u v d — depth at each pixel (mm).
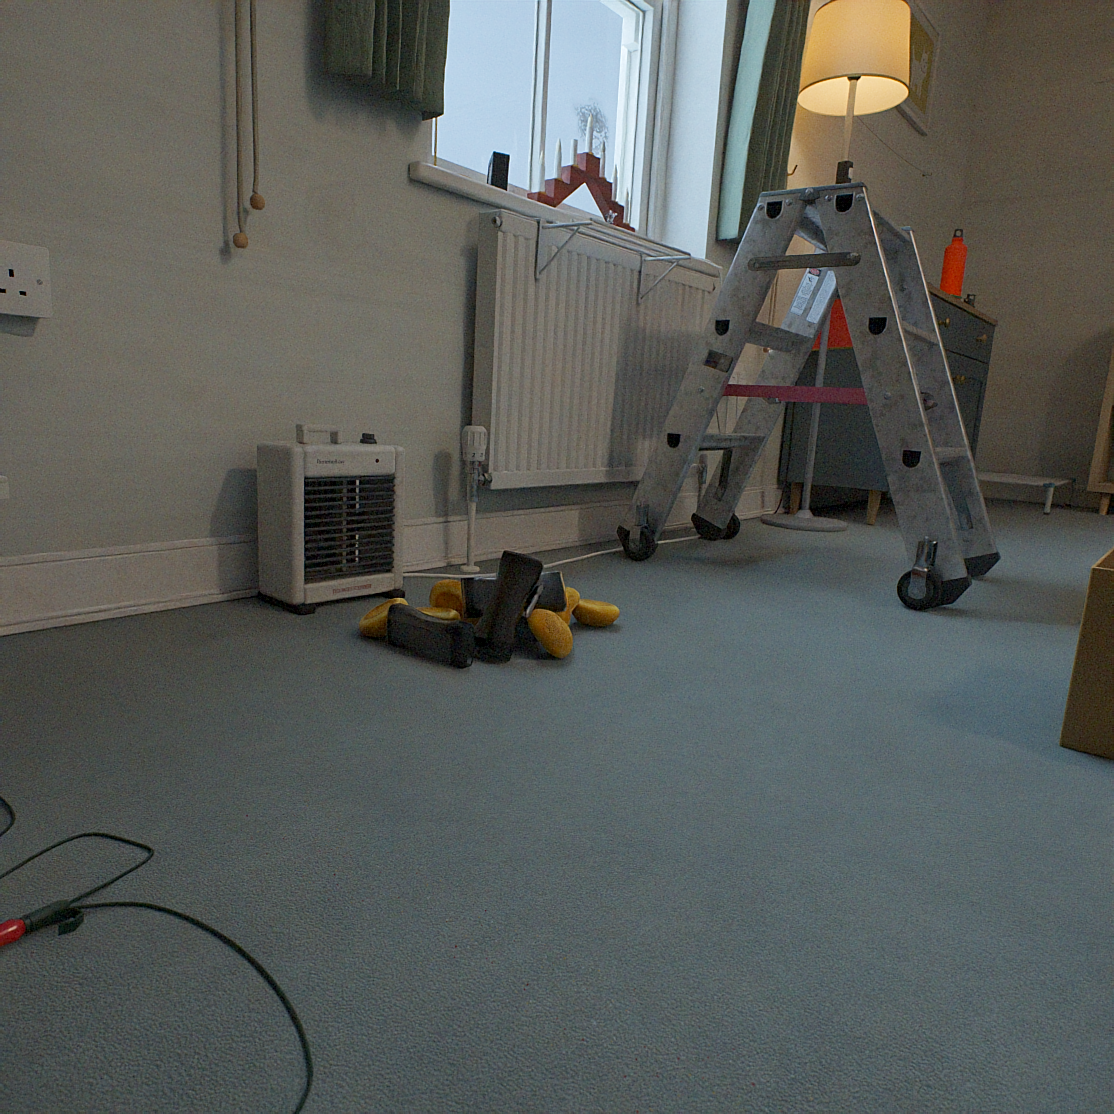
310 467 1211
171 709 848
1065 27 3725
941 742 876
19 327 1037
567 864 602
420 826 644
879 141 3127
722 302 1682
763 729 884
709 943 521
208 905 531
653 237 2333
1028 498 4014
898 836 670
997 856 648
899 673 1111
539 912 543
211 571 1276
